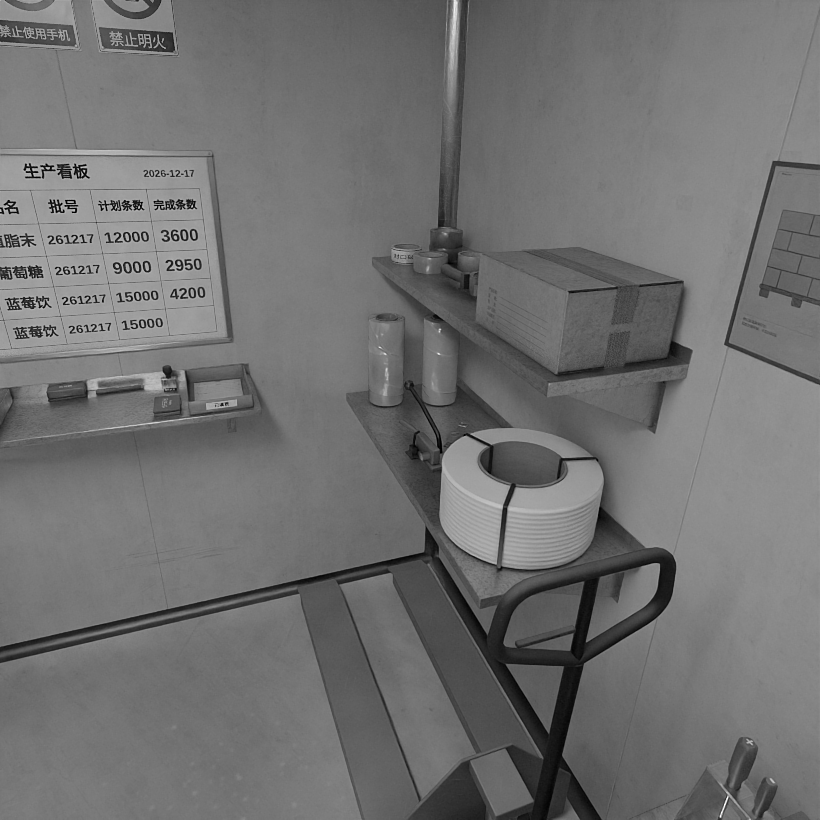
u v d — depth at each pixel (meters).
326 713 2.083
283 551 2.521
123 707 2.089
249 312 2.063
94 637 2.353
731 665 1.220
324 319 2.165
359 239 2.089
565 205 1.531
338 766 1.918
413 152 2.031
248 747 1.968
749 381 1.091
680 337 1.230
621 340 1.169
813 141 0.931
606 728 1.670
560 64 1.478
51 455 2.035
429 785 1.871
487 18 1.766
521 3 1.598
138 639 2.353
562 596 1.794
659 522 1.360
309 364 2.216
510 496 1.336
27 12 1.557
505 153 1.768
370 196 2.042
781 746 1.134
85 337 1.914
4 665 2.235
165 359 2.032
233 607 2.511
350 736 1.917
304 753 1.954
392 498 2.602
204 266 1.948
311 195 1.976
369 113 1.934
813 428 0.990
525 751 1.575
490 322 1.359
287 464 2.357
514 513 1.308
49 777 1.871
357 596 2.585
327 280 2.110
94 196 1.767
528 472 1.586
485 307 1.371
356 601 2.558
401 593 2.501
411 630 2.423
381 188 2.044
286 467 2.361
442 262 1.841
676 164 1.183
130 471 2.152
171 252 1.898
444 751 1.971
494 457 1.559
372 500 2.570
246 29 1.731
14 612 2.223
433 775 1.899
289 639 2.368
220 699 2.124
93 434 1.755
